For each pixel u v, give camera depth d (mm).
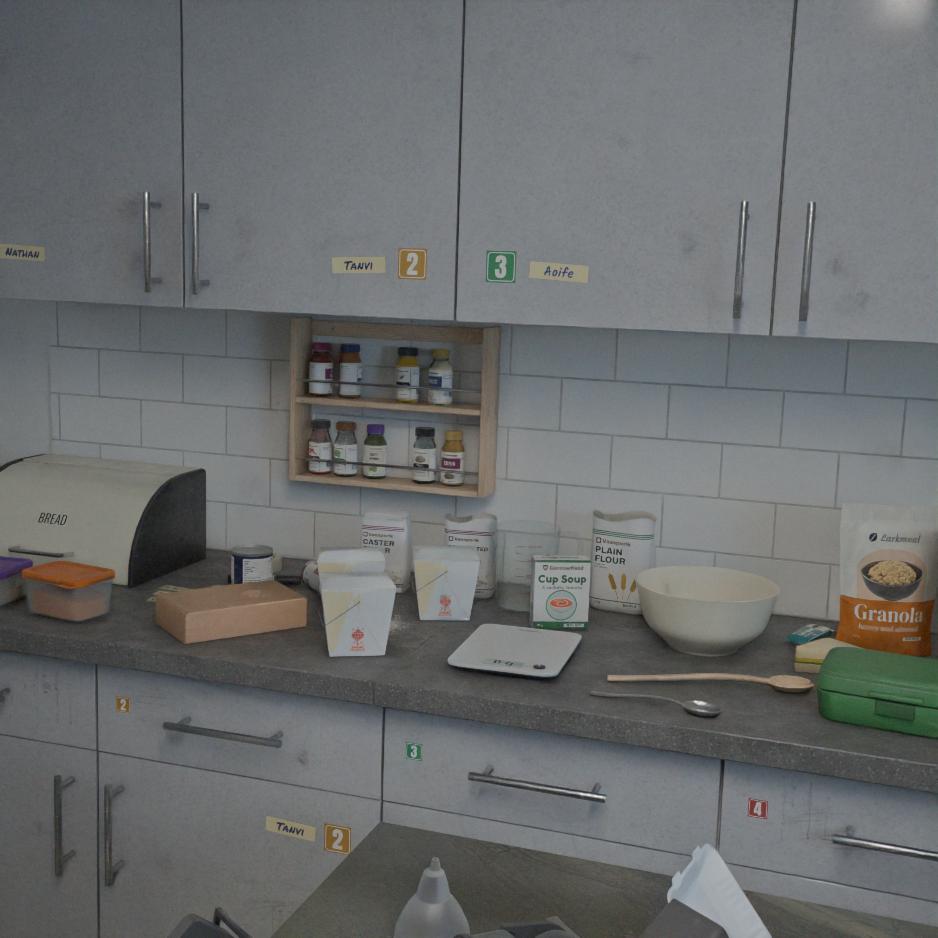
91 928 2097
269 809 1954
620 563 2204
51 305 2645
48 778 2083
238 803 1970
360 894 1566
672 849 1750
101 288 2227
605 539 2212
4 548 2365
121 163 2178
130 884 2059
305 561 2522
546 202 1948
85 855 2080
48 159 2224
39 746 2079
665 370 2248
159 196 2164
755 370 2198
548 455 2341
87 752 2050
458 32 1955
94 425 2654
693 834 1737
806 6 1789
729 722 1700
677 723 1689
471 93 1962
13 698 2083
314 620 2113
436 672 1865
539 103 1929
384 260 2047
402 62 1991
